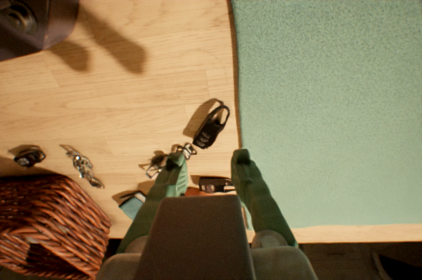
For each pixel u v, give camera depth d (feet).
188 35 0.690
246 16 0.624
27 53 0.605
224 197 0.233
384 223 1.300
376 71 0.694
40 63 0.792
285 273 0.216
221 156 1.046
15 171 1.300
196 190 1.216
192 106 0.870
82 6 0.652
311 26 0.628
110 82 0.826
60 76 0.824
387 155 0.937
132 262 0.238
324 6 0.591
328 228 1.427
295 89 0.769
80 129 1.006
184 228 0.192
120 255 0.250
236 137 0.958
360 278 5.347
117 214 1.538
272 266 0.225
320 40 0.652
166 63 0.758
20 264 1.496
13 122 1.014
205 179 1.146
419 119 0.801
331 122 0.848
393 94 0.744
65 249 1.126
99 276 0.225
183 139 0.993
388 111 0.791
